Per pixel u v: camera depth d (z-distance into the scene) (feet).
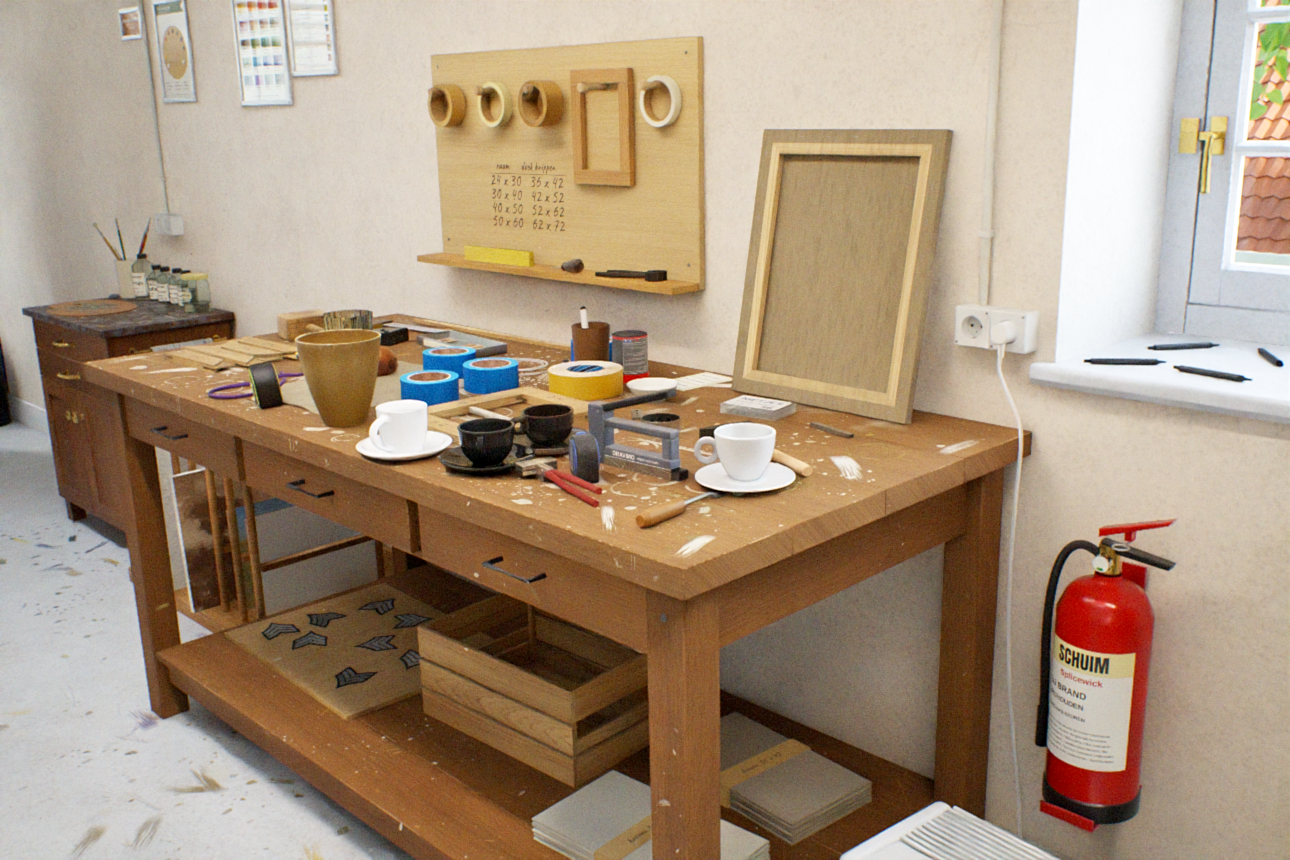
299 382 8.392
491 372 7.889
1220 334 7.171
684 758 5.302
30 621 11.801
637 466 6.195
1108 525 6.281
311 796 8.698
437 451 6.499
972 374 7.013
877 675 7.961
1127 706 6.254
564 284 9.405
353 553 11.862
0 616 11.935
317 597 11.635
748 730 8.008
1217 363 6.533
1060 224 6.455
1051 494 6.807
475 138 9.726
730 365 8.340
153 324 12.815
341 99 11.099
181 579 12.070
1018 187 6.582
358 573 11.923
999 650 7.255
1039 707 6.693
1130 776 6.388
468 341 9.617
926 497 6.127
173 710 9.879
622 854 6.719
